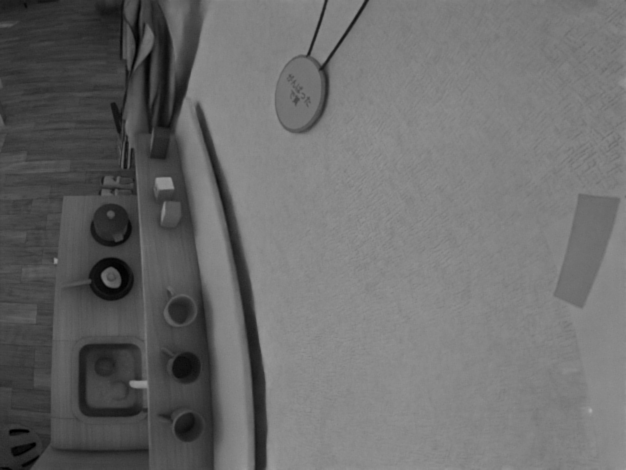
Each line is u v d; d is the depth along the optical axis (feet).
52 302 4.029
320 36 0.492
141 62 1.763
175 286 1.439
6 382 3.446
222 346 1.110
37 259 4.339
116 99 6.338
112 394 1.978
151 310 1.378
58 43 8.073
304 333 0.697
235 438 0.861
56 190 4.972
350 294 0.522
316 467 0.482
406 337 0.329
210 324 1.280
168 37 1.543
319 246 0.653
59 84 6.673
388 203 0.401
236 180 1.203
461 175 0.195
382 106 0.367
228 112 1.219
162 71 1.916
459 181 0.203
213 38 1.252
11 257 4.340
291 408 0.692
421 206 0.309
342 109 0.500
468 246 0.191
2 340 3.724
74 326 2.200
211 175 1.321
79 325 2.205
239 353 0.942
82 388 2.050
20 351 3.668
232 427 0.906
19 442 2.765
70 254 2.495
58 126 5.813
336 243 0.582
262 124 0.920
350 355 0.492
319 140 0.616
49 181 5.068
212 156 1.497
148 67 1.852
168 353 1.167
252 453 0.753
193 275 1.469
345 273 0.545
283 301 0.829
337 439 0.449
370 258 0.461
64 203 2.748
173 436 1.089
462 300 0.197
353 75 0.427
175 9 1.928
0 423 3.159
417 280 0.320
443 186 0.246
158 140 1.678
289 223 0.803
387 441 0.284
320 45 0.507
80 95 6.406
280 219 0.856
